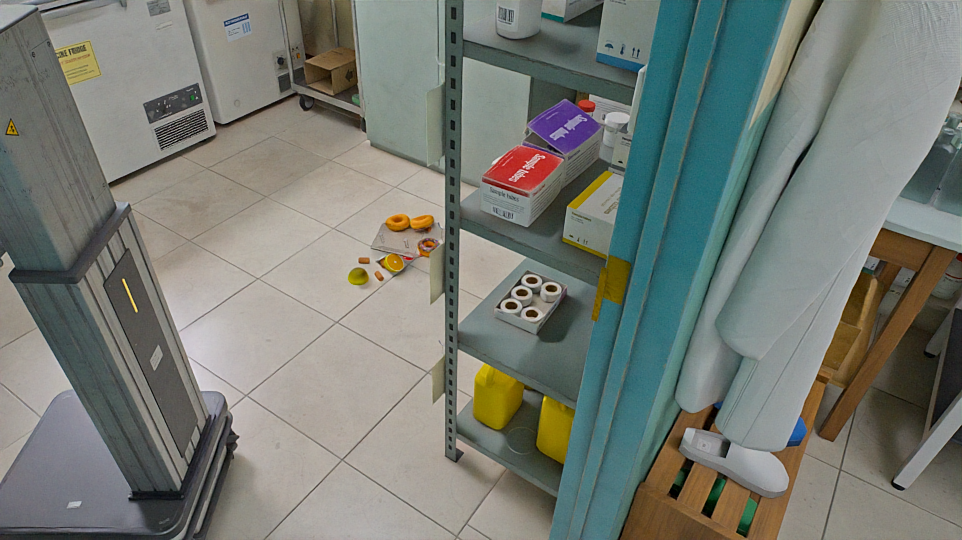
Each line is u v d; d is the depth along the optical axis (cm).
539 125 137.2
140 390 126.5
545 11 115.3
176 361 142.3
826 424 192.4
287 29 339.3
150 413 131.0
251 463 181.4
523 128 262.0
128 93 274.0
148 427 130.1
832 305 96.8
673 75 72.1
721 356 119.6
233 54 317.3
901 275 229.6
